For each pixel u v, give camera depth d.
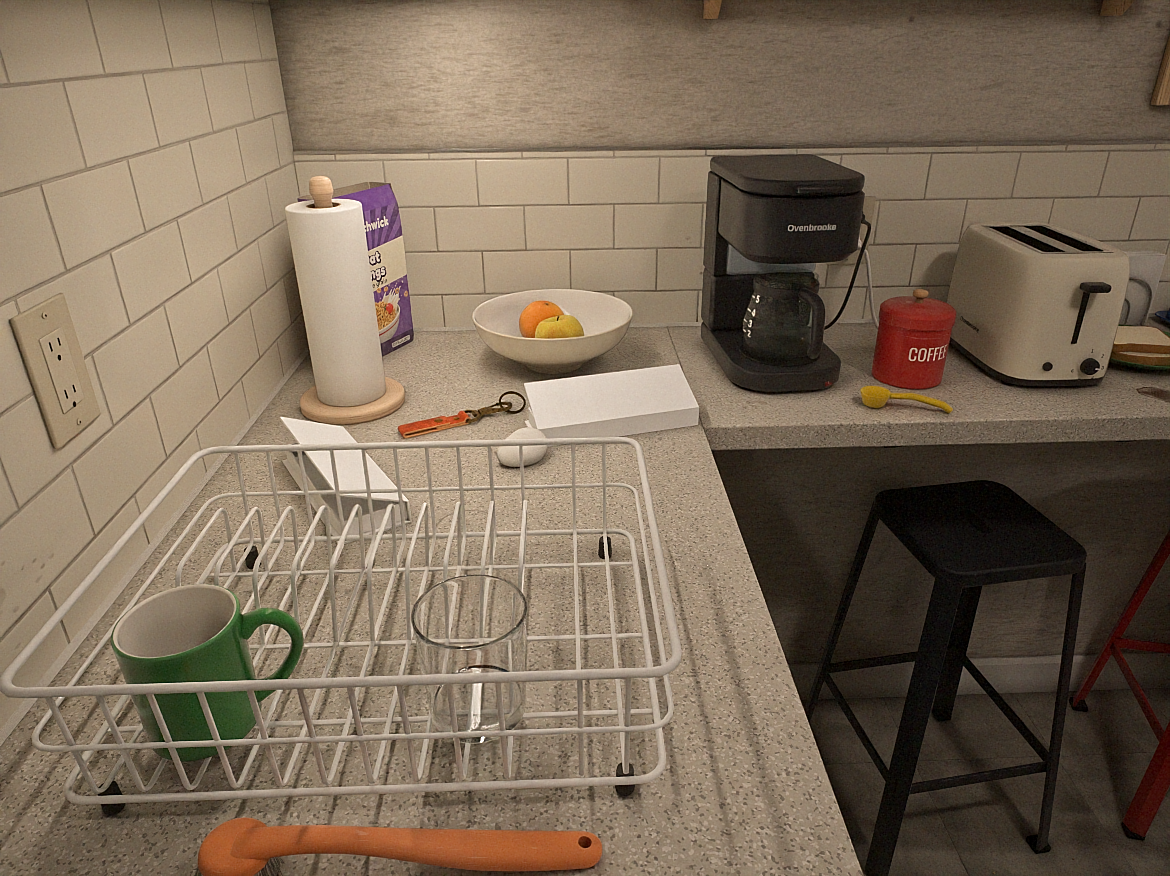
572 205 1.347
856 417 1.100
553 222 1.358
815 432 1.089
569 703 0.636
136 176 0.820
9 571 0.622
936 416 1.101
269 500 0.916
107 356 0.761
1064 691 1.365
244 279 1.089
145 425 0.827
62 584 0.686
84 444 0.722
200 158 0.966
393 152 1.298
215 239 1.002
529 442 0.770
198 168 0.960
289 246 1.270
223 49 1.039
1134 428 1.105
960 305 1.299
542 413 1.031
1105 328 1.140
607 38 1.245
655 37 1.246
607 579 0.741
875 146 1.322
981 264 1.235
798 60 1.269
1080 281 1.110
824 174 1.082
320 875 0.507
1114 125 1.330
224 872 0.473
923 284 1.431
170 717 0.534
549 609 0.739
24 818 0.546
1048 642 1.825
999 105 1.310
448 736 0.512
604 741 0.601
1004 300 1.173
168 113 0.890
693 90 1.282
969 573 1.230
